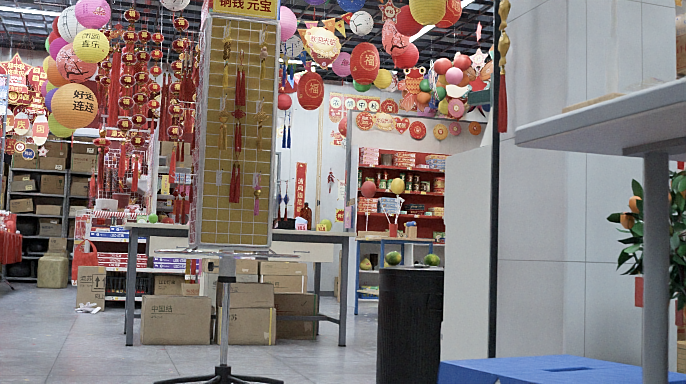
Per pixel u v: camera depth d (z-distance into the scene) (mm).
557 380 986
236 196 3034
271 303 4963
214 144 3050
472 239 2033
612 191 1648
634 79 1687
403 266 2825
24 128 9663
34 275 12340
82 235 7845
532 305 1716
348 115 9633
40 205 12062
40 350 4236
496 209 1943
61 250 11794
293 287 6593
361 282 9474
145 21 8988
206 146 3040
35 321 5858
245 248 3059
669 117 619
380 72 9419
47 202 12481
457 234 2123
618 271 1638
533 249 1726
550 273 1653
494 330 1917
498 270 1877
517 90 1837
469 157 2078
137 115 7630
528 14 1805
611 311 1625
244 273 6478
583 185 1626
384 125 9695
